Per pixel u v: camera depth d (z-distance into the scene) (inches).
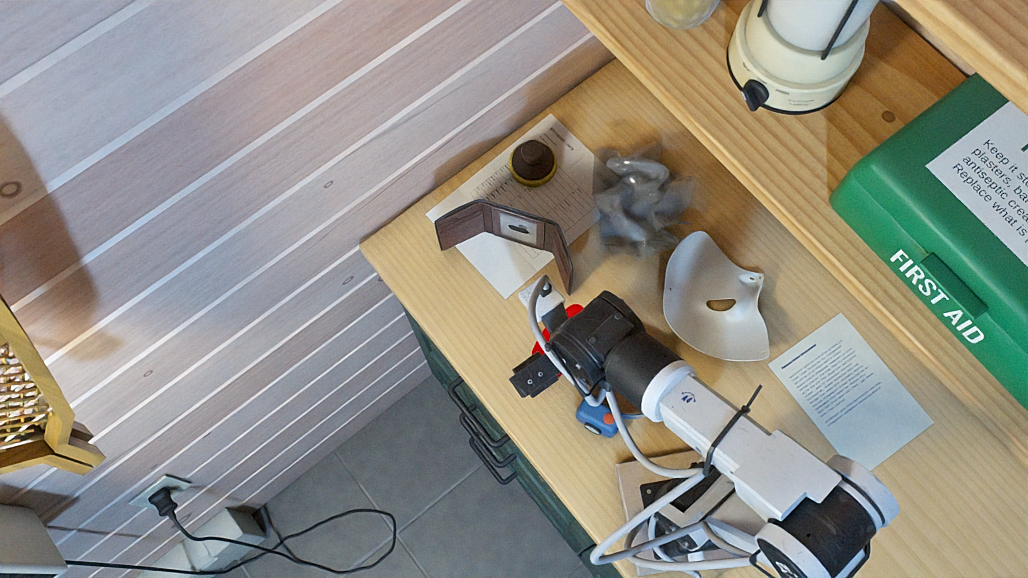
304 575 74.64
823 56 28.87
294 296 47.71
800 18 27.81
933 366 29.13
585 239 46.99
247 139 33.91
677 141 48.82
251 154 34.85
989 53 19.19
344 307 53.67
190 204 34.73
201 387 48.84
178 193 33.93
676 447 43.31
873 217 28.75
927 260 27.10
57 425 30.09
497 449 72.17
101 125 28.17
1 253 29.69
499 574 74.40
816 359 44.60
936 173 27.15
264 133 34.34
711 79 32.48
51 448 31.37
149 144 30.39
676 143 48.78
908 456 42.97
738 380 44.35
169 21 26.68
